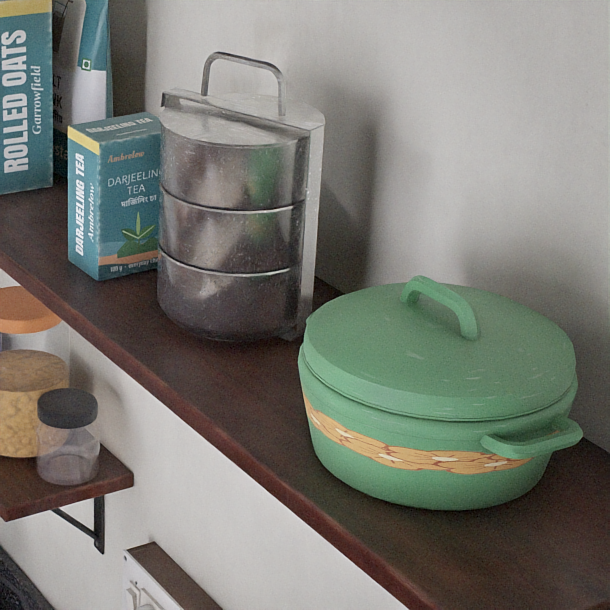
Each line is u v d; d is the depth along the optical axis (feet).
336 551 4.744
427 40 3.938
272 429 3.738
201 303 4.098
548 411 3.332
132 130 4.450
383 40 4.089
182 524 5.598
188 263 4.080
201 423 3.811
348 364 3.375
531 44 3.628
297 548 4.938
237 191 3.947
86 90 5.109
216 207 3.981
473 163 3.871
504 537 3.331
